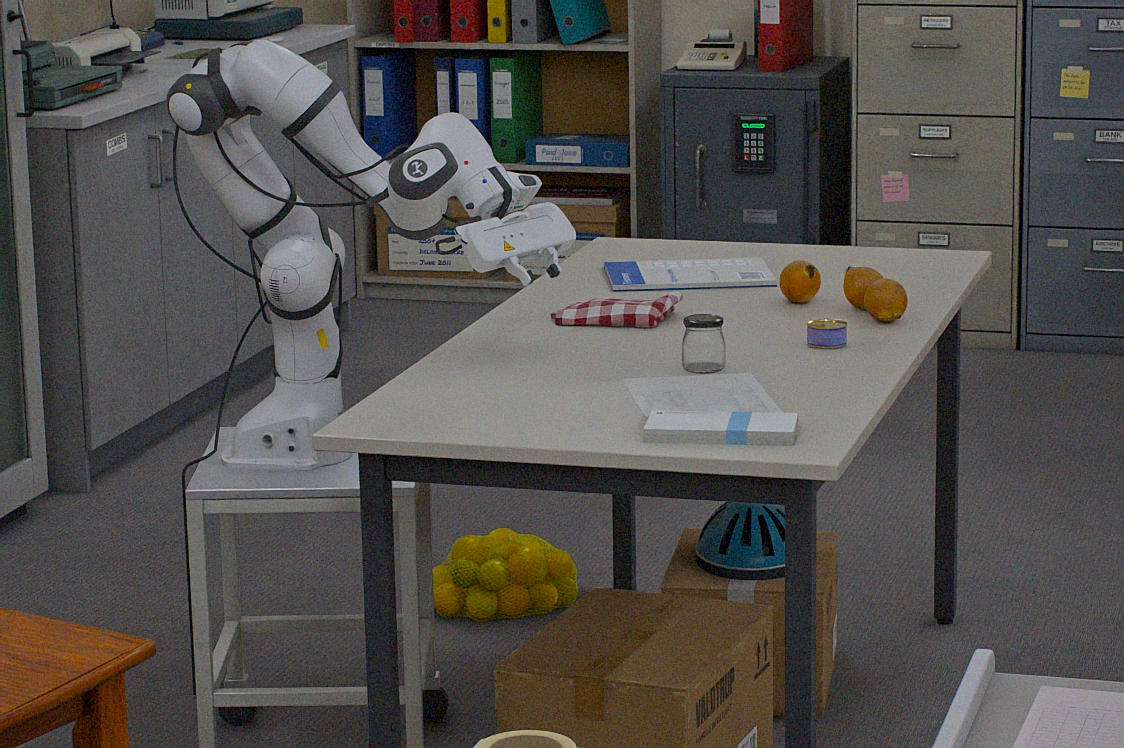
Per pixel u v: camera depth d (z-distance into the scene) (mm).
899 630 5559
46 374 6601
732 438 4113
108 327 6664
